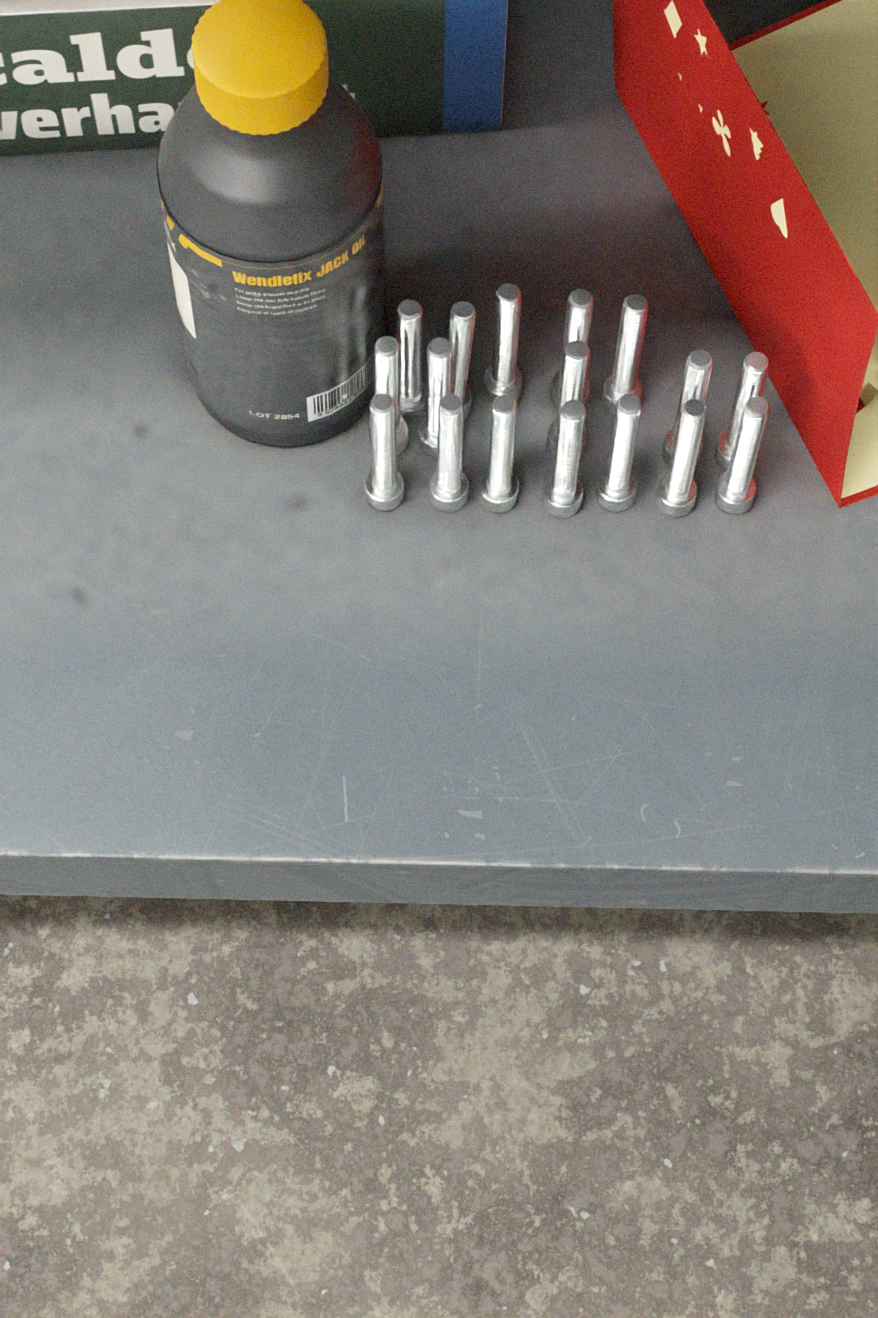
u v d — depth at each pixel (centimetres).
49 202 82.0
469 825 73.3
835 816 73.5
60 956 94.5
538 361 79.7
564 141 83.2
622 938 94.9
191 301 72.2
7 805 73.5
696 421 72.4
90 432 78.6
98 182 82.4
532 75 84.2
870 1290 89.7
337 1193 90.9
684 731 74.6
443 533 77.2
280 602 76.2
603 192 82.3
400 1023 93.5
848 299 68.7
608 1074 92.8
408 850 73.0
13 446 78.3
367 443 78.5
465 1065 92.9
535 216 81.9
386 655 75.5
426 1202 90.8
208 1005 93.7
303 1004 93.8
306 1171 91.3
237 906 95.3
